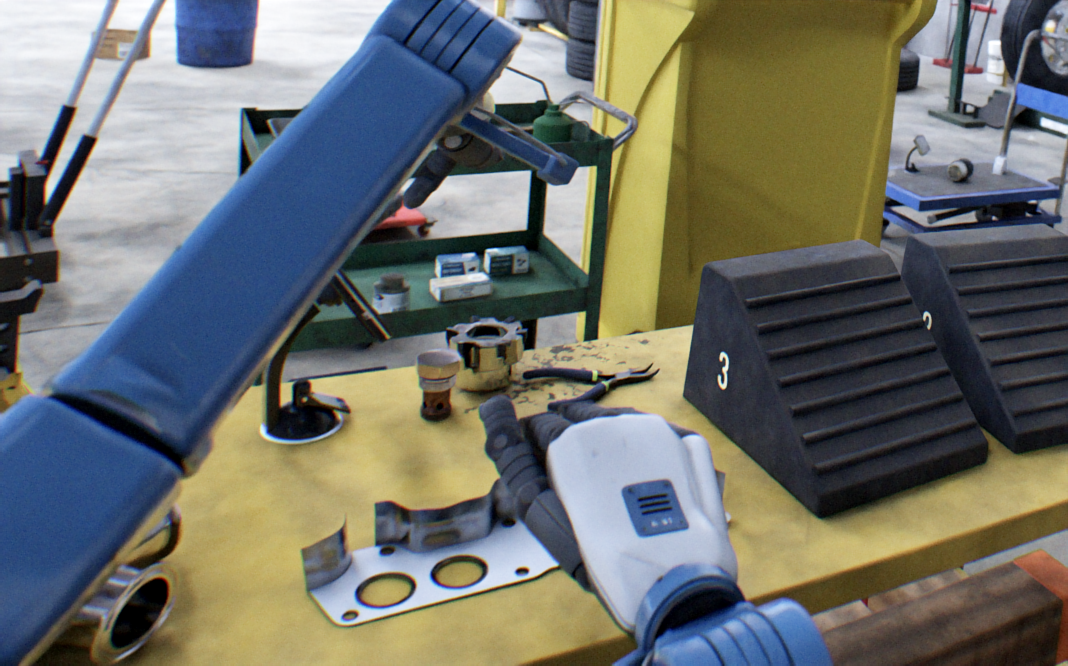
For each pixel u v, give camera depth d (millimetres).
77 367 476
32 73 6359
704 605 611
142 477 459
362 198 592
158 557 733
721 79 2956
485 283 2455
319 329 2094
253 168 570
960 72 7769
